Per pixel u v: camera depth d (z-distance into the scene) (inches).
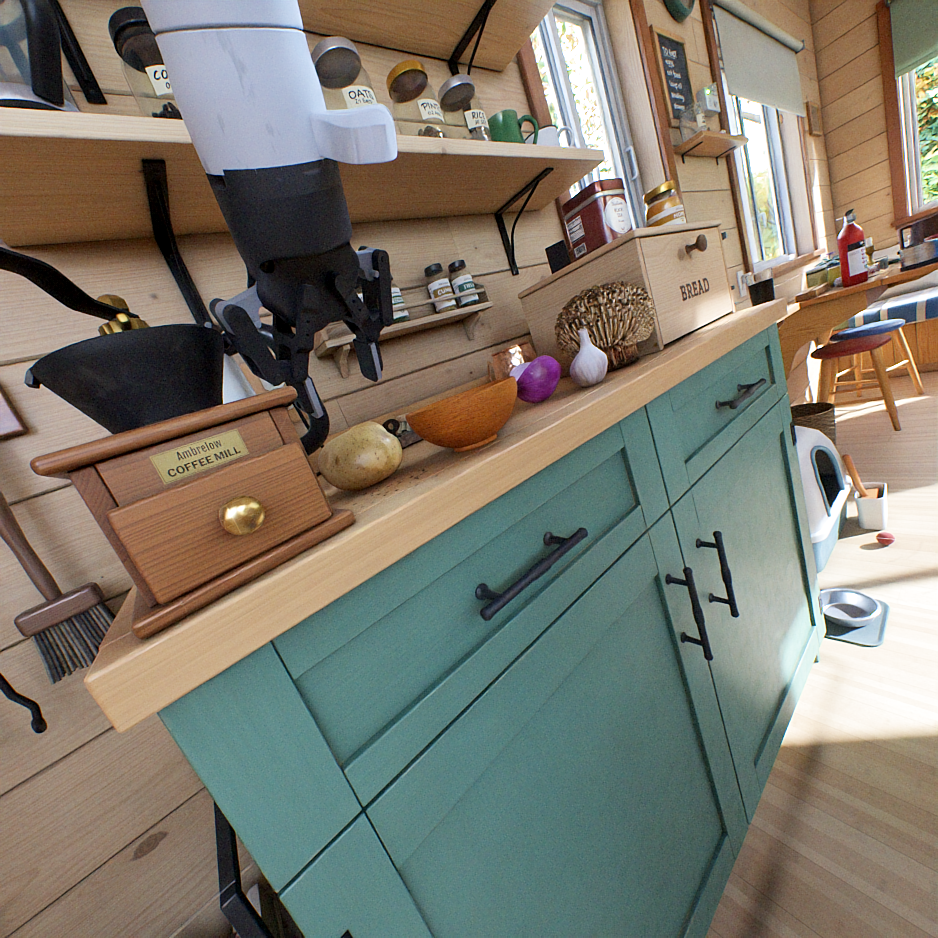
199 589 8.55
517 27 33.97
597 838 17.30
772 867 26.61
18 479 19.47
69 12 20.80
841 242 69.11
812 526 46.93
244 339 9.77
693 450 23.07
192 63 6.97
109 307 9.18
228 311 9.24
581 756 16.75
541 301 29.95
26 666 19.53
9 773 19.14
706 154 63.76
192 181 19.40
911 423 76.02
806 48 99.36
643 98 55.11
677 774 21.41
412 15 29.44
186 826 23.16
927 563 44.99
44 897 19.76
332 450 14.75
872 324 88.20
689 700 22.11
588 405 15.87
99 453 7.63
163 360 8.96
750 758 26.45
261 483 9.32
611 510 18.28
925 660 35.44
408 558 11.79
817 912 24.15
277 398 9.71
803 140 94.57
